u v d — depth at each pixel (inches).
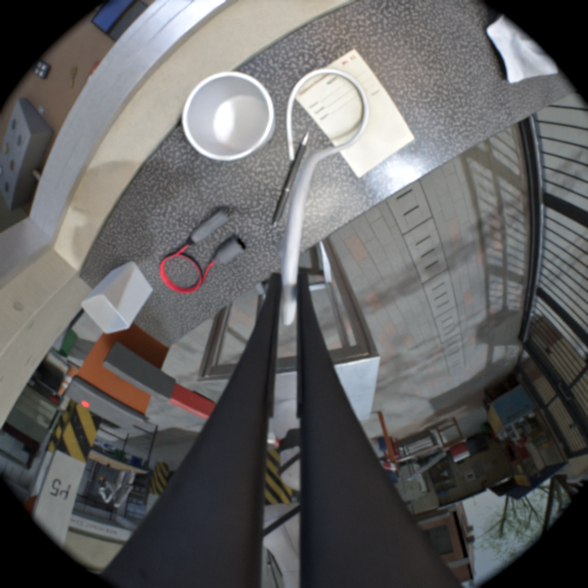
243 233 13.14
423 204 49.15
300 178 3.64
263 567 75.39
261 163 10.77
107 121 7.40
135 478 271.78
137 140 8.90
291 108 8.97
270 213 12.50
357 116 9.36
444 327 77.71
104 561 74.31
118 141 8.69
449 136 9.65
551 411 73.00
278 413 23.60
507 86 6.98
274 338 2.73
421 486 208.87
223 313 29.56
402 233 53.96
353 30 6.48
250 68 7.70
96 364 24.43
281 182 11.46
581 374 42.21
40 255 10.25
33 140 10.29
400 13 5.54
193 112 6.59
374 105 8.96
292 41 6.92
